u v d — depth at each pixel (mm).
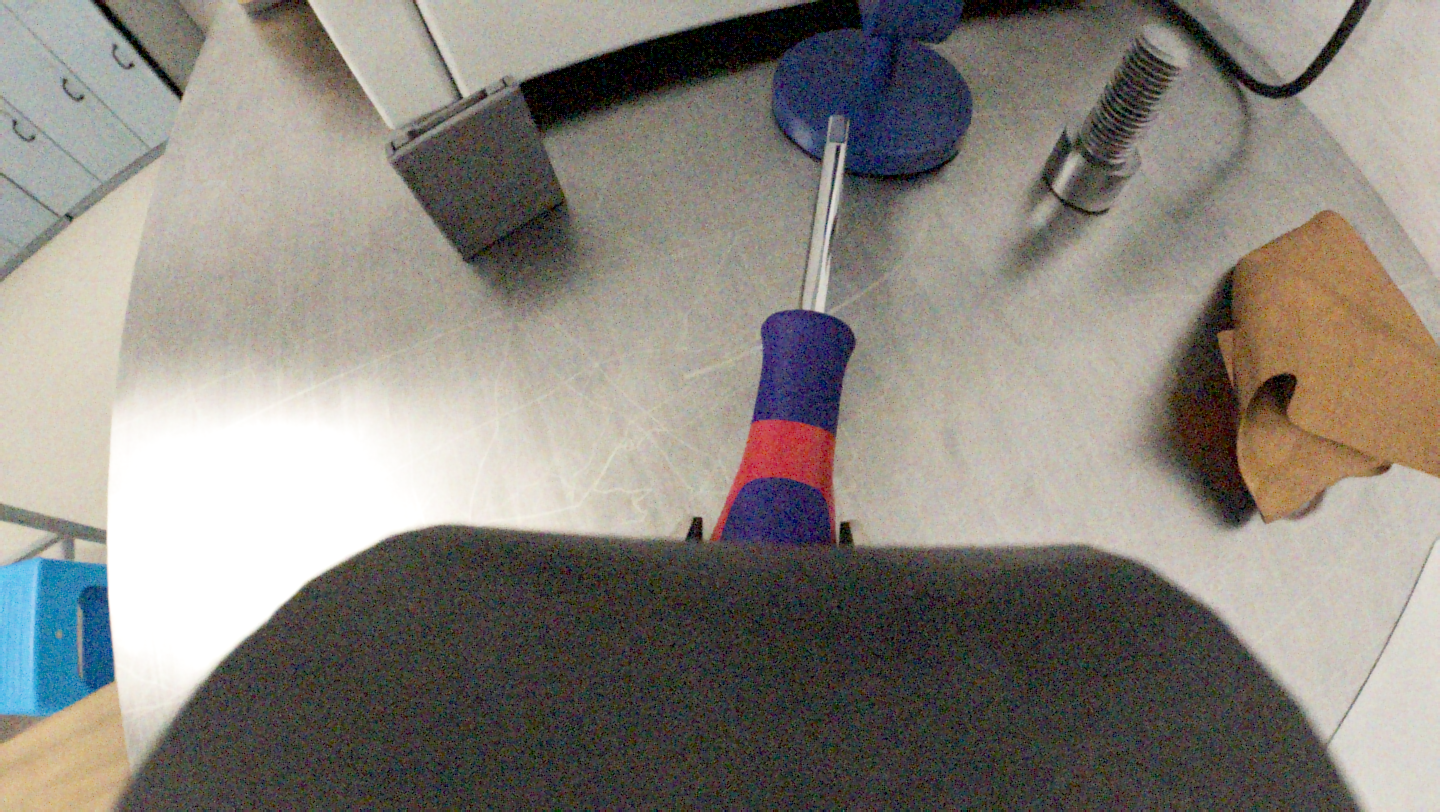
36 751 147
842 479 149
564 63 188
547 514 146
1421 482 144
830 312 167
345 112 208
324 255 179
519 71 182
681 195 183
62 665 535
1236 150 200
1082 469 149
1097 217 182
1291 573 136
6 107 942
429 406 157
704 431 154
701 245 175
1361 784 108
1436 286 178
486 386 159
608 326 166
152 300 176
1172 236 180
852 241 176
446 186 148
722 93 201
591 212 181
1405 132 172
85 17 924
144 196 1445
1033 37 220
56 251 1390
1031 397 157
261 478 148
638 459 151
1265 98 218
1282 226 185
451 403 157
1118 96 144
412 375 161
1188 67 126
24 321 1272
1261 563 137
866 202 182
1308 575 135
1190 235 180
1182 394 157
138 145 1402
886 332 164
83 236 1403
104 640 785
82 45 988
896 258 174
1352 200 195
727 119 196
